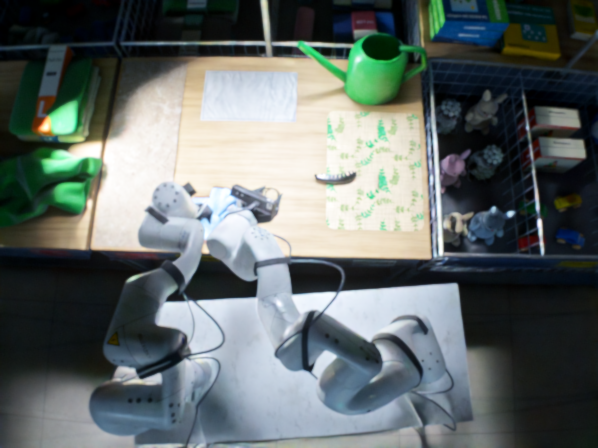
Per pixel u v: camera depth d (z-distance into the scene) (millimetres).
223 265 2065
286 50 1968
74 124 1463
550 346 2196
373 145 1576
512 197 1817
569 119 1727
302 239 1488
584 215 1805
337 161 1558
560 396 2133
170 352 746
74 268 2245
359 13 1896
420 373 1002
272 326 908
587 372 2164
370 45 1512
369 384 924
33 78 1520
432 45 1690
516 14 1688
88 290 2219
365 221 1506
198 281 2244
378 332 1033
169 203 920
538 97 1920
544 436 2084
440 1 1590
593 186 1839
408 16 1847
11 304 2189
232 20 1963
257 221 1150
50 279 2227
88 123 1547
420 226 1506
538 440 2079
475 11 1577
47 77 1497
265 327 927
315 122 1595
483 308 2239
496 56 1686
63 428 2046
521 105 1997
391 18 1900
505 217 1595
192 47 1805
